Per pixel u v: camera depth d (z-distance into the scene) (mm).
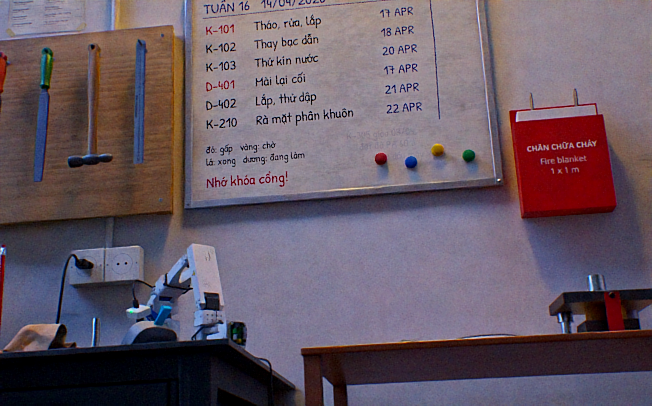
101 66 2279
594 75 2145
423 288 2043
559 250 2030
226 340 1352
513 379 1958
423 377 1835
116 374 1414
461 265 2048
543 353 1546
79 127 2235
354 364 1598
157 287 1880
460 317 2013
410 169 2120
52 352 1381
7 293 2169
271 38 2273
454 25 2218
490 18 2225
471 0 2233
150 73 2255
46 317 2138
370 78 2204
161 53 2269
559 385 1942
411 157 2115
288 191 2143
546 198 2014
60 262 2175
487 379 1965
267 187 2153
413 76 2191
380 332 2025
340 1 2279
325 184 2136
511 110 2141
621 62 2147
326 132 2176
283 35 2271
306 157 2163
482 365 1678
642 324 1959
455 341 1436
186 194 2170
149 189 2160
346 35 2248
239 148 2193
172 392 1393
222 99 2239
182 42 2316
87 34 2313
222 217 2157
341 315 2048
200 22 2313
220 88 2249
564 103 2134
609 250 2016
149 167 2178
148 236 2167
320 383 1447
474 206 2086
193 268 1773
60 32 2371
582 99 2131
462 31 2211
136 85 2211
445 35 2213
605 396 1924
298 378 2018
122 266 2114
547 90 2149
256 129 2202
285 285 2086
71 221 2204
